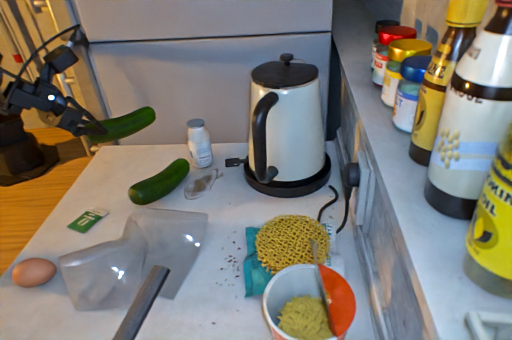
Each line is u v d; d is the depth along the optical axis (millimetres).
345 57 795
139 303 454
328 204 672
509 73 294
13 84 608
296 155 667
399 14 814
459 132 333
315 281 447
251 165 729
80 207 721
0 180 1049
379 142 510
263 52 818
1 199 991
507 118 308
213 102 894
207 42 814
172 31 805
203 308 520
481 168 338
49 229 675
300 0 754
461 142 335
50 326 513
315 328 413
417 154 454
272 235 557
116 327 505
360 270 555
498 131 315
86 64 861
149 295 461
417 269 333
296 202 690
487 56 299
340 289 407
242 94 878
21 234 873
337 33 942
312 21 776
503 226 270
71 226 674
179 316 512
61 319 520
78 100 1749
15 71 1685
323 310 429
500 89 298
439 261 338
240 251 600
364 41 874
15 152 1043
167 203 713
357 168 533
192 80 866
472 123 321
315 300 443
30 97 636
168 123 935
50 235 662
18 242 852
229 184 750
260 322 496
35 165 1095
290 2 758
